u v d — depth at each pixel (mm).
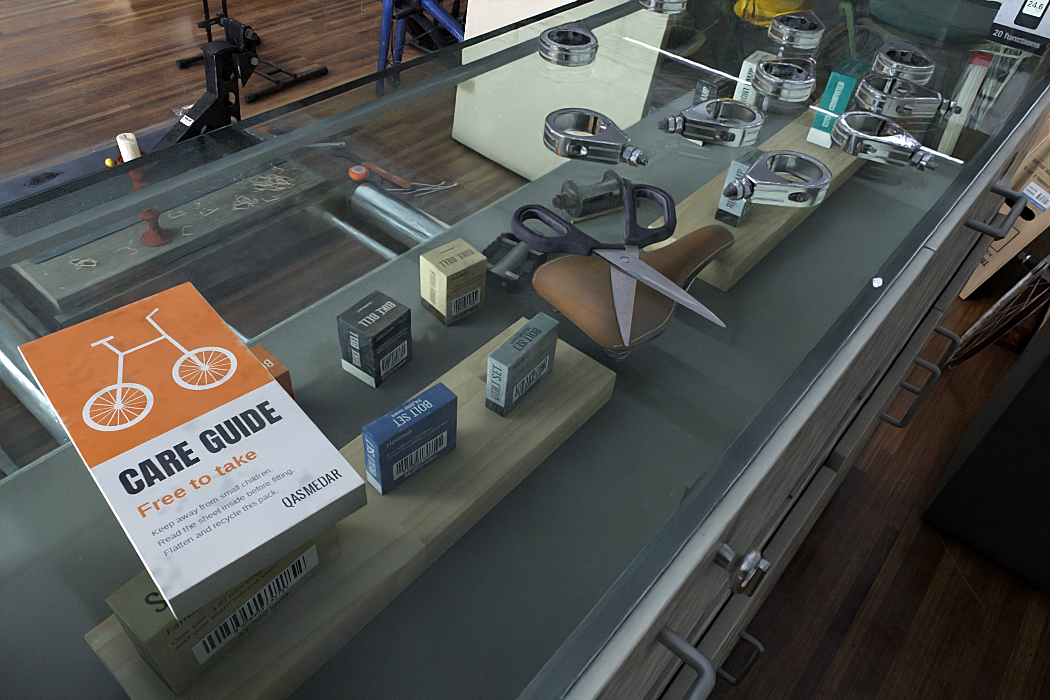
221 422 410
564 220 595
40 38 3120
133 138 1712
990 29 1004
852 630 1451
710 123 721
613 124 703
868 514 1656
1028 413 1380
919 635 1454
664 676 599
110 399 416
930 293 965
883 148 722
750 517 516
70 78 2879
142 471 383
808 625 1451
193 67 3029
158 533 358
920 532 1631
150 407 414
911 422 1872
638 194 644
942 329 1104
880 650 1425
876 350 681
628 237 586
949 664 1415
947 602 1511
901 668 1402
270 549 365
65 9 3359
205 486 379
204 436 402
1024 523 1496
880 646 1431
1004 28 993
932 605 1503
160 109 2754
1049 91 924
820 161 680
